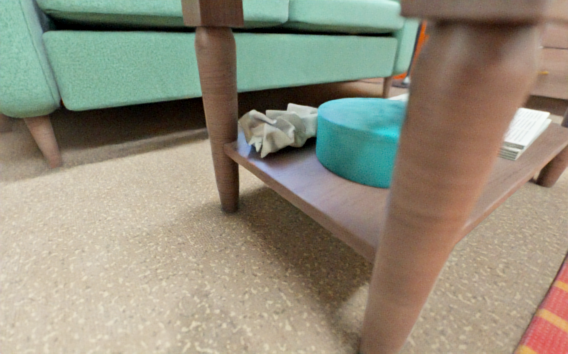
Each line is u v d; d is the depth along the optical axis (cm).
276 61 85.5
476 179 14.9
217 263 39.3
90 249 41.0
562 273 37.9
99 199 53.3
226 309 32.7
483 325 31.5
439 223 16.5
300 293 35.0
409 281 19.4
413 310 21.1
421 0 12.7
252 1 70.7
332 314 32.5
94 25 64.1
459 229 17.2
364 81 196.3
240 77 80.4
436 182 15.3
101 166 66.3
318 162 37.6
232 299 34.0
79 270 37.4
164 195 55.2
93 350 28.0
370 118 32.7
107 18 56.8
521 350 28.3
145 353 27.9
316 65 95.7
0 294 33.5
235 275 37.4
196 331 30.2
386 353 24.5
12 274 36.4
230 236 44.6
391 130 29.3
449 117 13.6
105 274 36.9
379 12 99.7
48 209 49.9
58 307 32.2
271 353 28.3
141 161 69.3
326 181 32.8
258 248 42.3
